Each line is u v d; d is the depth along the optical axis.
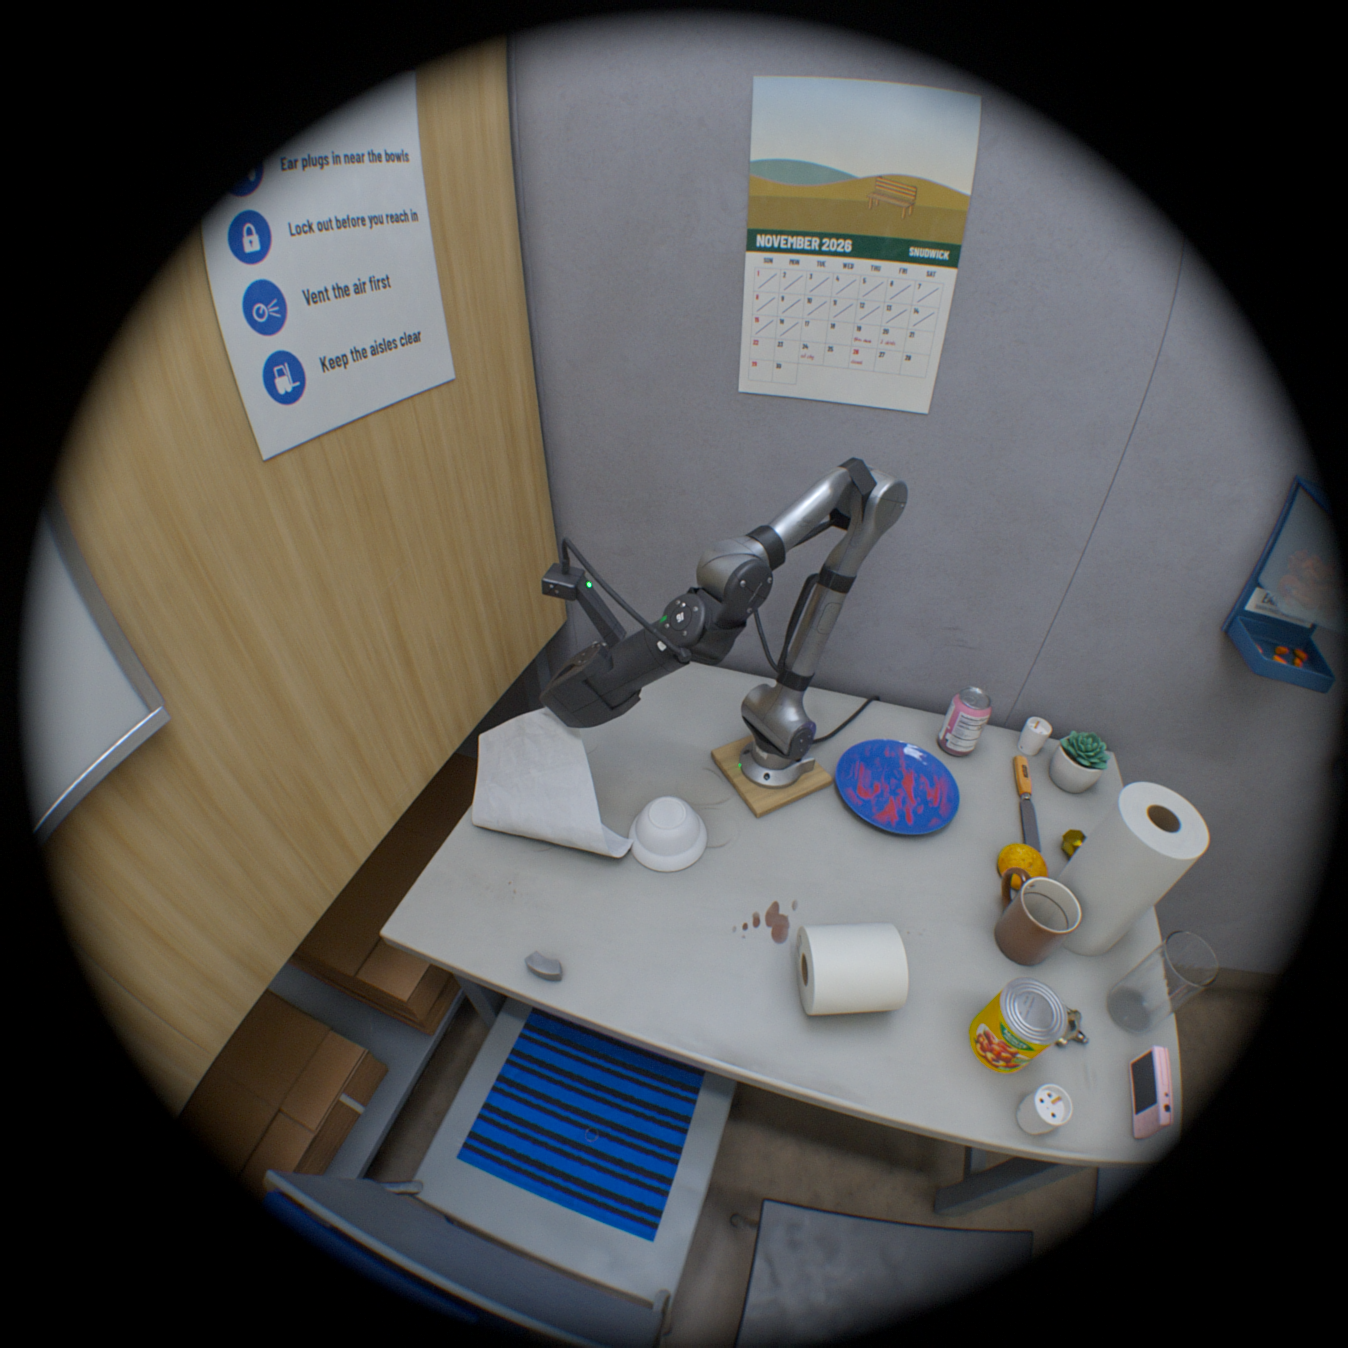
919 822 0.885
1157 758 1.004
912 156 0.613
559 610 1.200
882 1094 0.608
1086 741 0.898
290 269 0.487
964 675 1.037
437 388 0.730
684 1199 0.742
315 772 0.672
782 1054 0.644
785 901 0.795
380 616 0.728
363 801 0.763
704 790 0.942
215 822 0.548
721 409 0.888
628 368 0.892
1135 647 0.897
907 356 0.760
